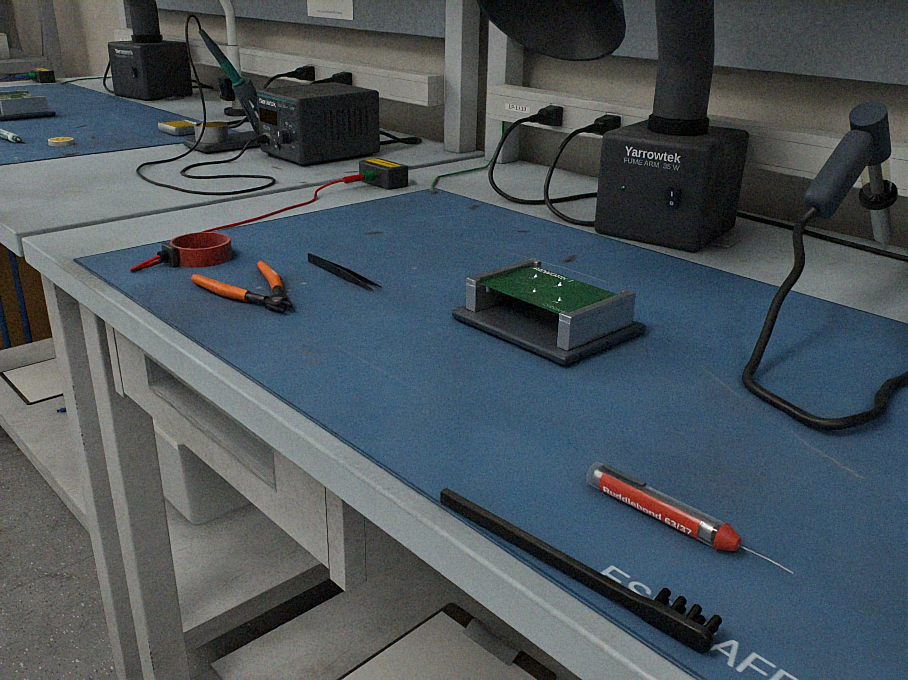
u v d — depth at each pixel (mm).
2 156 1325
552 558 432
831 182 708
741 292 817
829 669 375
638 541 457
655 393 618
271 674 1275
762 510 486
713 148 888
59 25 2777
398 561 692
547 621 415
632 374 647
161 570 1122
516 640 1348
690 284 835
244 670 1282
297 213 1057
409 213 1059
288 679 1267
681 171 909
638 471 521
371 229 991
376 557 672
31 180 1192
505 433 561
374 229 992
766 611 409
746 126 983
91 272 841
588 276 852
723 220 975
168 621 1156
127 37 2180
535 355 675
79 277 831
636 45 1123
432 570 1502
